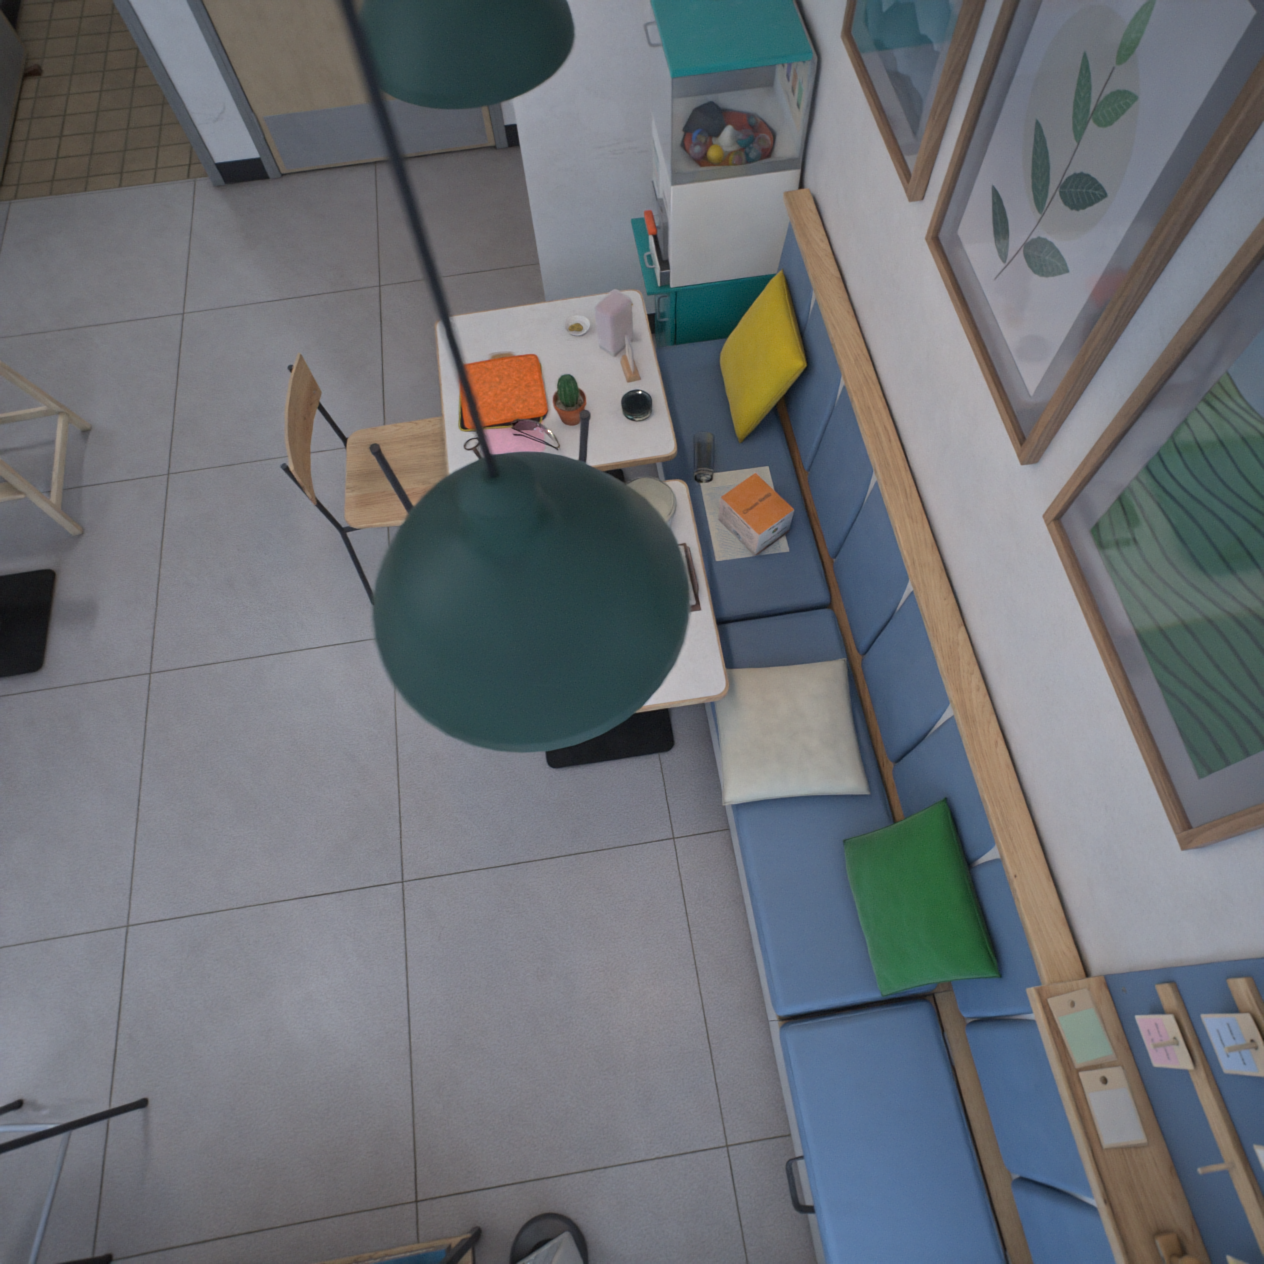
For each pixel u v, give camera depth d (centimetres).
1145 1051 137.3
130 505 318.4
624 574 55.6
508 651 53.6
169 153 400.9
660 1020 240.5
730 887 255.1
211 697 285.2
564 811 266.0
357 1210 223.6
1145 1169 134.4
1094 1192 134.1
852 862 203.9
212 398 338.6
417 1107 233.1
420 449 269.3
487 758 273.8
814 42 220.4
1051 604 147.5
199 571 305.6
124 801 271.1
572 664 54.6
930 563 187.5
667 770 270.5
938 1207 181.7
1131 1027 140.2
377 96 28.9
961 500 176.6
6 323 358.5
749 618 243.5
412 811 267.3
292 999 245.4
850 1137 187.4
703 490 258.6
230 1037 241.7
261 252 371.9
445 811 267.0
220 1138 231.4
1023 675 161.5
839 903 208.0
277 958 250.2
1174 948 127.7
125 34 439.8
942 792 190.6
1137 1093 138.7
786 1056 195.6
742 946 248.1
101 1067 239.5
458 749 275.3
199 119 364.6
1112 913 143.1
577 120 261.4
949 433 177.2
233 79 351.3
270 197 386.5
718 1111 230.7
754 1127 228.9
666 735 273.7
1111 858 140.9
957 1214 181.1
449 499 56.7
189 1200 225.7
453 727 58.0
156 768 275.4
